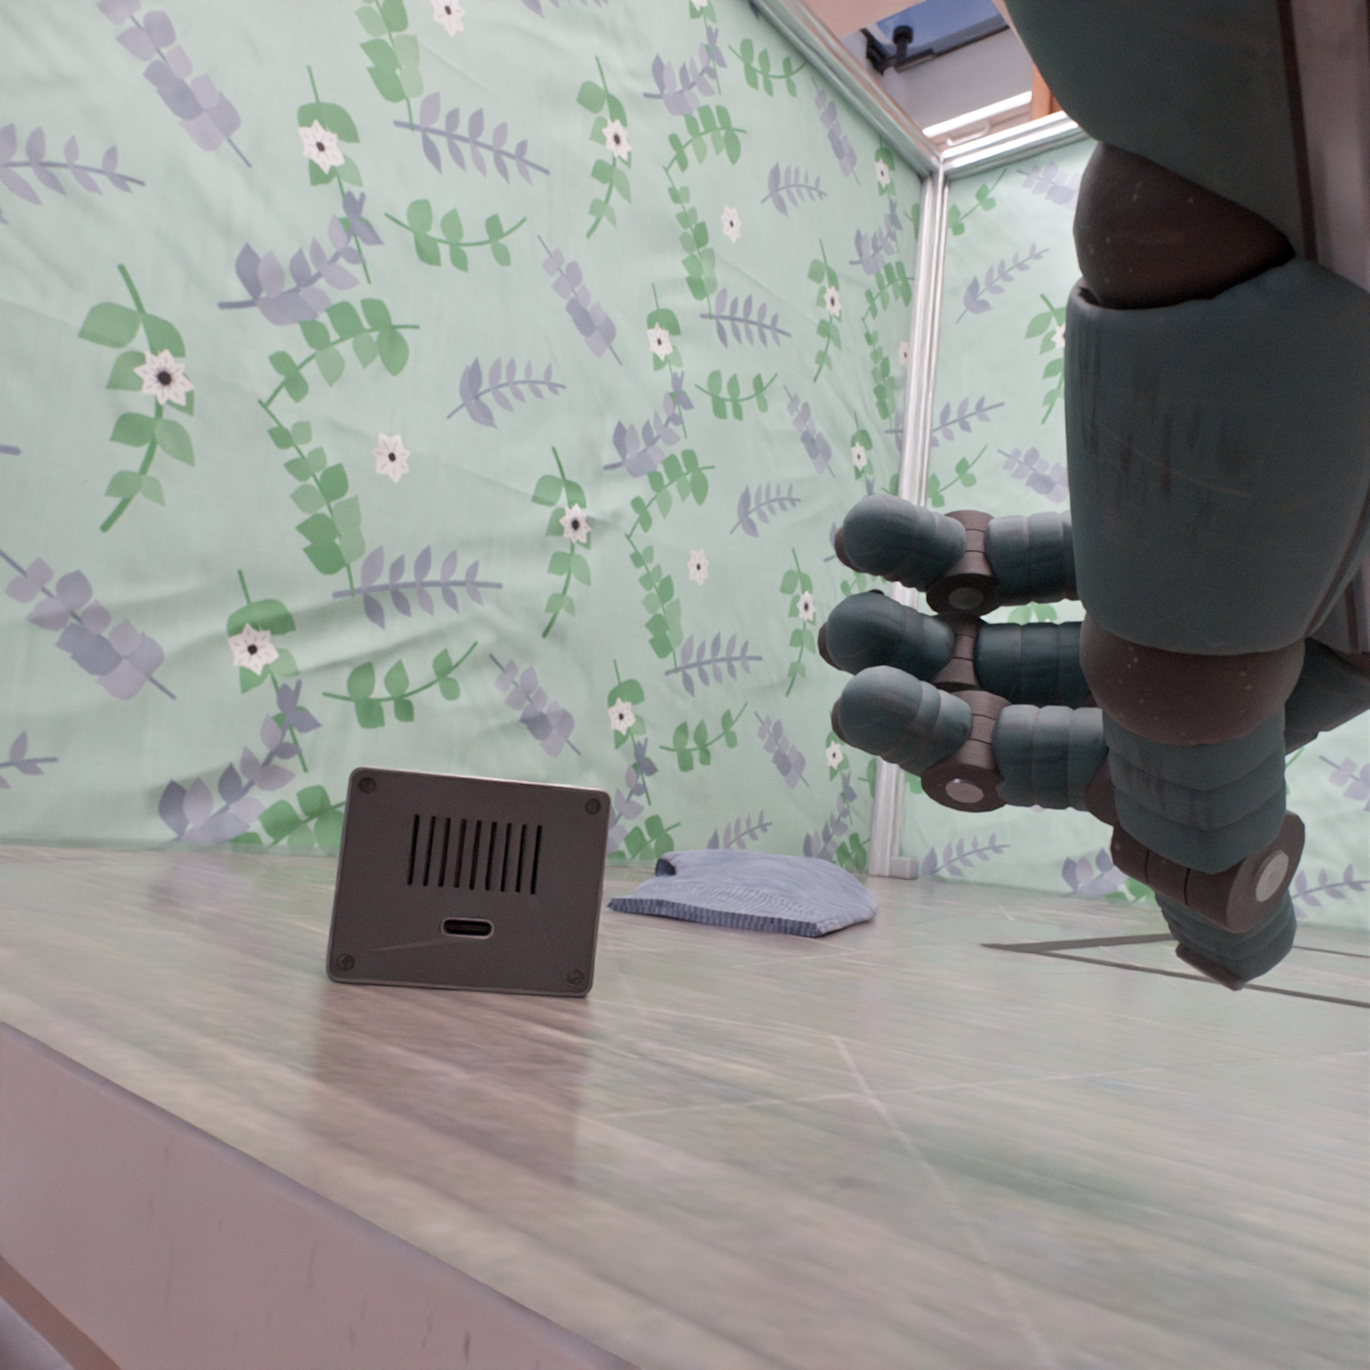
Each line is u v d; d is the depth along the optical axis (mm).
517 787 231
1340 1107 194
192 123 511
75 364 474
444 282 620
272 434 542
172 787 507
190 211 511
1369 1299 108
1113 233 79
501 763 654
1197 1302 103
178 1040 164
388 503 593
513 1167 122
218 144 520
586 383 704
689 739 785
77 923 266
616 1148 132
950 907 632
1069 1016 269
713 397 802
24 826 460
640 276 742
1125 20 68
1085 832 872
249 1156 120
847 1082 178
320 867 495
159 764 502
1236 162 70
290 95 548
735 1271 100
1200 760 102
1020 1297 100
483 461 642
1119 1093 188
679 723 777
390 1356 99
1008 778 142
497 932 228
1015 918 593
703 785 797
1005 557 156
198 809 516
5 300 453
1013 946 430
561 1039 189
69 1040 158
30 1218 150
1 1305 196
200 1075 146
